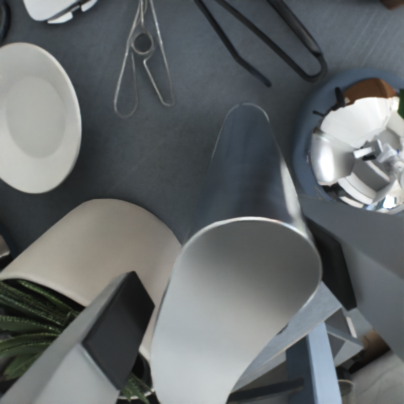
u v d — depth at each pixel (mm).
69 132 161
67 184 197
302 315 212
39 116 167
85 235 143
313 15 117
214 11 127
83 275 117
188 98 153
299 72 108
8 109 168
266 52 132
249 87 143
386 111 98
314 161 127
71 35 145
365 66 123
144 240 161
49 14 129
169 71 147
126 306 59
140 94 156
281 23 123
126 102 160
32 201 213
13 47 131
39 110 164
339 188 121
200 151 166
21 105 165
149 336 122
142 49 143
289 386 500
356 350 692
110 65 151
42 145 177
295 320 216
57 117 165
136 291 67
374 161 104
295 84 137
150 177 181
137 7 132
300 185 163
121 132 170
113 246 142
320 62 101
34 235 232
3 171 178
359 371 1230
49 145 175
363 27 113
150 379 146
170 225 195
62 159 169
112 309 53
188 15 130
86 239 140
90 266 123
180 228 195
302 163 137
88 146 179
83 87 160
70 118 155
